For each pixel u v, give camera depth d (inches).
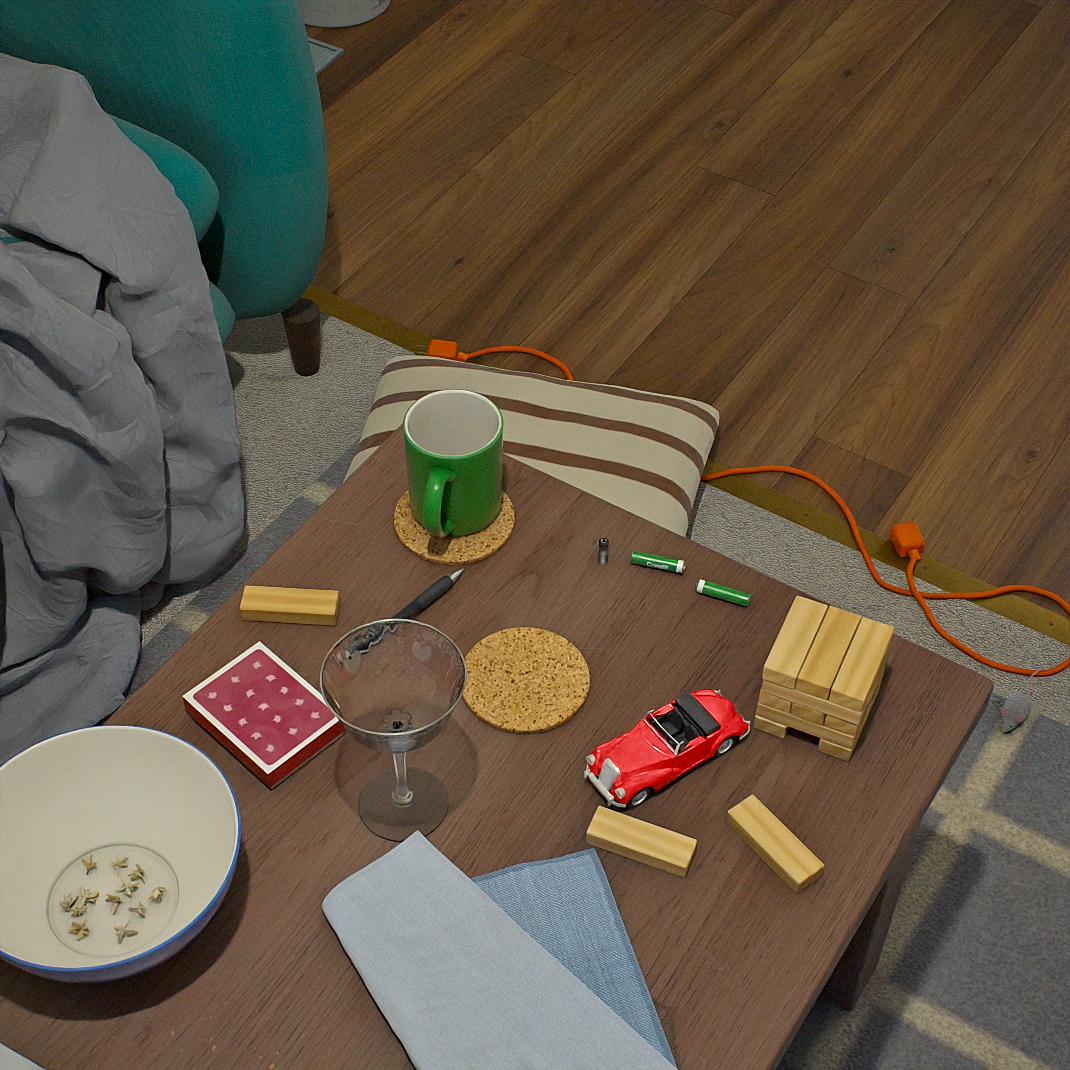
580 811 51.05
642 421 80.18
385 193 98.51
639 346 90.21
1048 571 80.26
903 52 108.37
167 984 47.28
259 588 55.79
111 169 69.45
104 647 74.84
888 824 50.85
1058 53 108.45
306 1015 46.72
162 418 72.84
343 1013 46.77
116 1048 46.05
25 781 48.56
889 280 93.87
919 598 78.40
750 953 48.05
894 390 88.18
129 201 69.55
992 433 86.20
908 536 80.34
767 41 109.05
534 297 92.69
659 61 107.49
